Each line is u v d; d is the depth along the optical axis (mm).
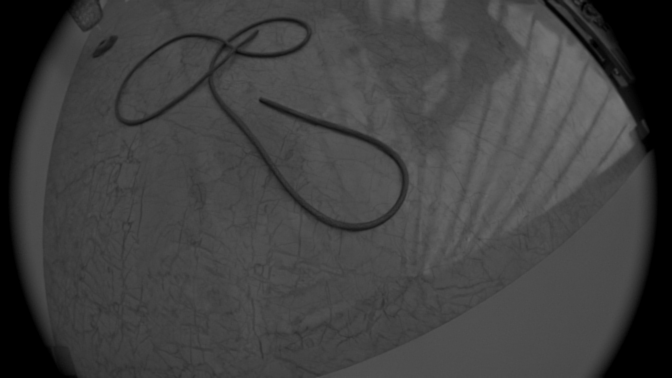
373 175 316
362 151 327
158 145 321
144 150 317
